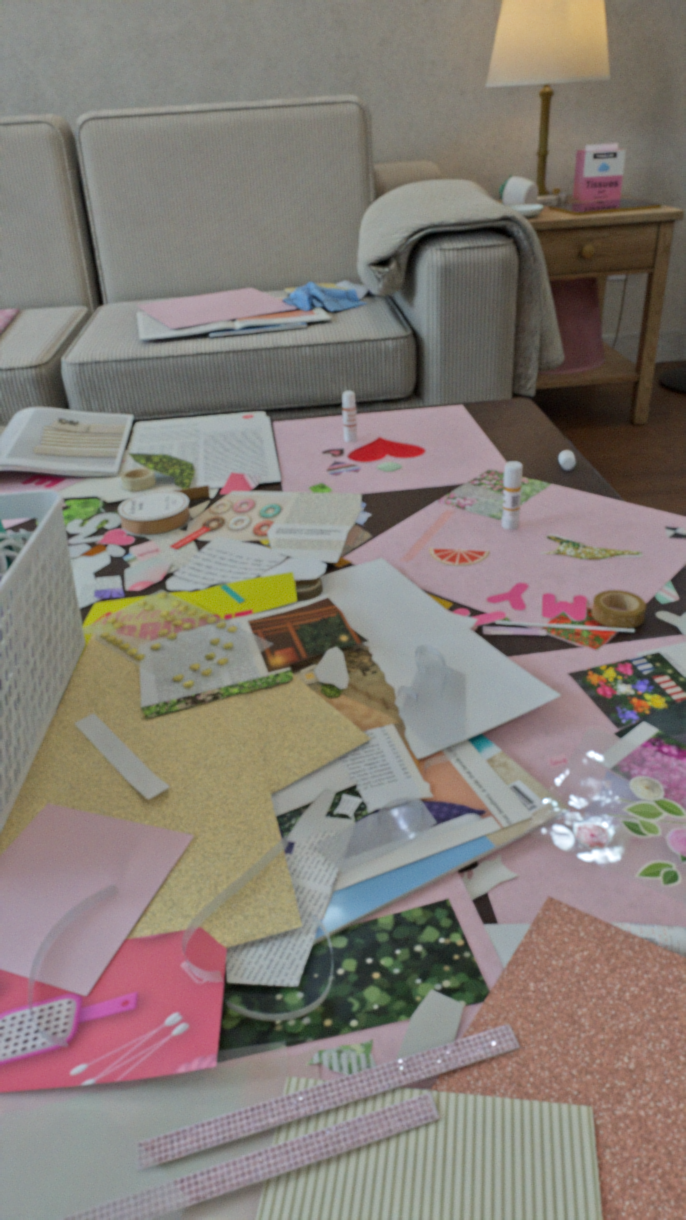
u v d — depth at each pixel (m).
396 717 0.670
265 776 0.616
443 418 1.298
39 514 0.756
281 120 2.133
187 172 2.159
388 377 1.821
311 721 0.670
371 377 1.818
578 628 0.782
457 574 0.882
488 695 0.684
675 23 2.481
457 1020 0.455
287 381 1.805
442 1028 0.452
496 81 2.237
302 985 0.479
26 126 2.099
